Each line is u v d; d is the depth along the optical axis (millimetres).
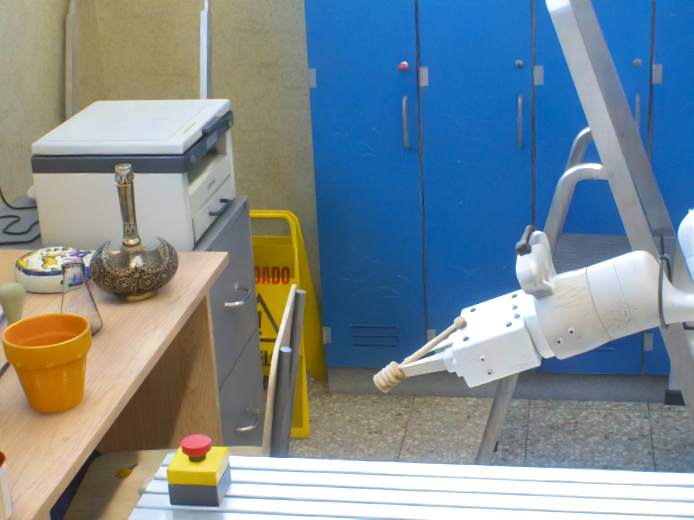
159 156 2802
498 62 3334
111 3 3939
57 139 2861
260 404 3424
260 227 4113
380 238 3557
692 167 3344
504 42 3314
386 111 3430
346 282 3619
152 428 2922
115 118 3023
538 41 3299
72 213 2880
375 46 3374
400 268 3578
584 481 1714
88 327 2083
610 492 1681
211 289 2948
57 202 2877
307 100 3942
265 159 4031
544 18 3276
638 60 3270
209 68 3628
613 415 3572
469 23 3312
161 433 2923
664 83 3282
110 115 3055
